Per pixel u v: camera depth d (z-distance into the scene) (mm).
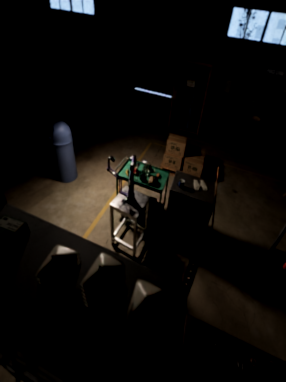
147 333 715
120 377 664
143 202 2642
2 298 798
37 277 881
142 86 11493
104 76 11659
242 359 1316
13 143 4811
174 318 827
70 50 11631
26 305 791
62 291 844
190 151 4742
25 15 11577
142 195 2754
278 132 5900
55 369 658
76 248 1021
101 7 9946
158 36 9975
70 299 830
